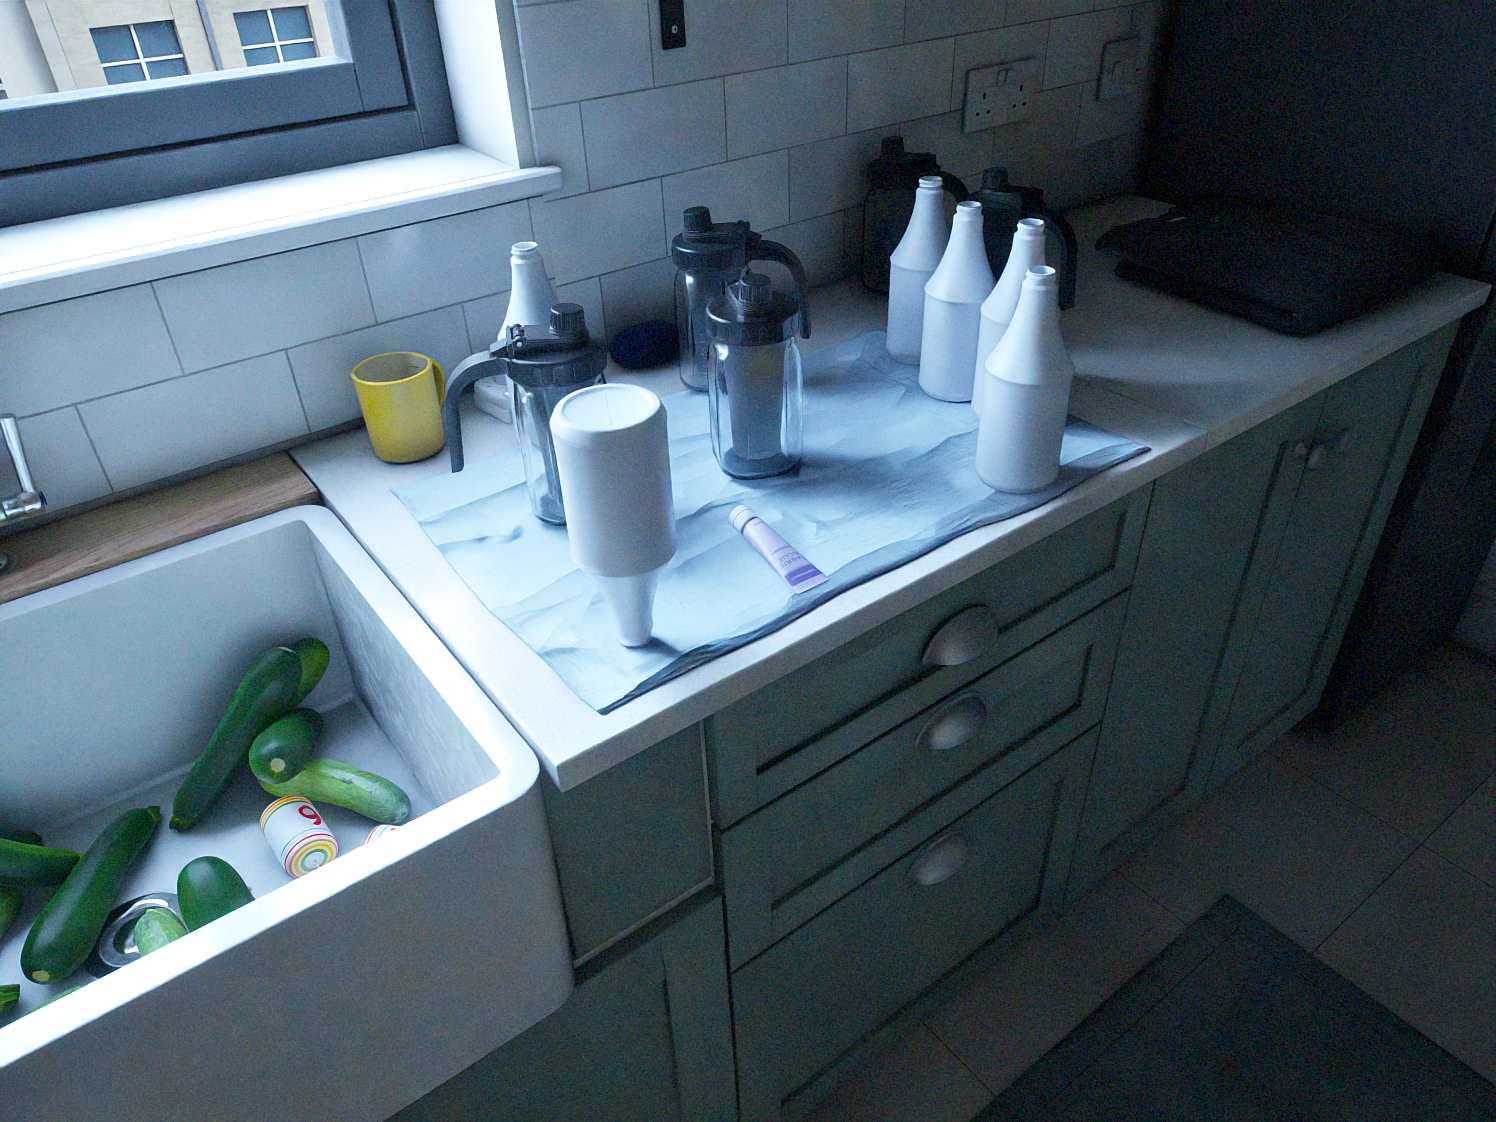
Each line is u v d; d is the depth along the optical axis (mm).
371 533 1022
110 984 636
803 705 963
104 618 995
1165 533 1240
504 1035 870
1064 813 1434
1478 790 1909
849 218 1509
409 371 1149
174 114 1115
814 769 1008
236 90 1139
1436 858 1788
